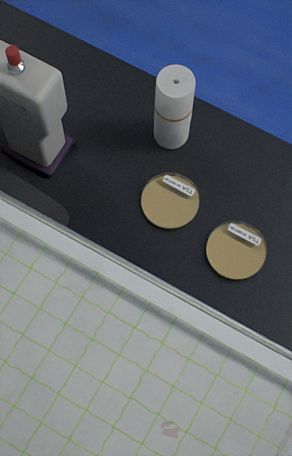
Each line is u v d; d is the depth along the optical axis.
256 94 2.124
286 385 0.669
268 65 2.159
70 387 0.668
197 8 2.231
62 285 0.703
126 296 0.699
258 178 1.092
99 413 0.660
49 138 1.028
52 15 2.220
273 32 2.201
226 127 1.122
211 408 0.662
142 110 1.132
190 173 1.094
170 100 0.975
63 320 0.690
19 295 0.699
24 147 1.056
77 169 1.096
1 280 0.704
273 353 0.681
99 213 1.070
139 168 1.097
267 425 0.657
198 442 0.651
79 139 1.114
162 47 2.180
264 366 0.676
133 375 0.672
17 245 0.717
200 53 2.173
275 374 0.673
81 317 0.691
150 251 1.050
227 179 1.091
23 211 0.699
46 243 0.718
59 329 0.687
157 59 2.165
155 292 0.701
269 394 0.666
